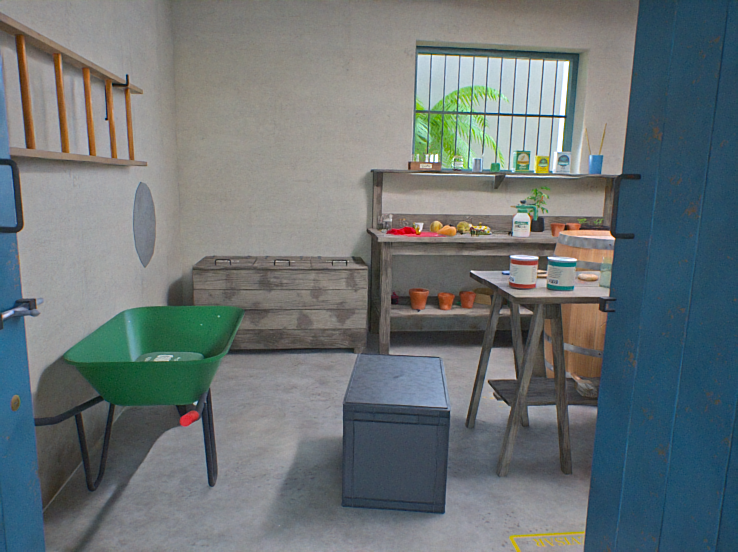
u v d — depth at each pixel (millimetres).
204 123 4029
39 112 1947
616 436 1156
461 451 2496
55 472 2077
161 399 2095
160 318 2713
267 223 4207
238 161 4103
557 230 3893
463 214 4345
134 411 2845
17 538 1041
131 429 2643
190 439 2555
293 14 3964
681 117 953
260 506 2045
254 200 4167
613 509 1165
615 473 1159
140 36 3132
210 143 4058
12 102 1768
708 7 888
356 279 3761
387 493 2025
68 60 2061
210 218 4153
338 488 2176
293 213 4216
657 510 1012
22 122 1830
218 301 3682
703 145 897
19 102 1811
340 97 4103
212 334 2682
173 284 3926
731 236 834
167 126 3747
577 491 2191
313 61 4037
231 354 3795
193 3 3879
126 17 2887
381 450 1997
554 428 2752
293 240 4251
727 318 841
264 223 4204
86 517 1958
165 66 3690
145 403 2111
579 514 2038
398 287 4413
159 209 3546
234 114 4041
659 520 1006
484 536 1900
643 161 1066
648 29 1053
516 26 4154
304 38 4002
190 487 2161
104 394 2058
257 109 4053
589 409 2994
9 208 1006
